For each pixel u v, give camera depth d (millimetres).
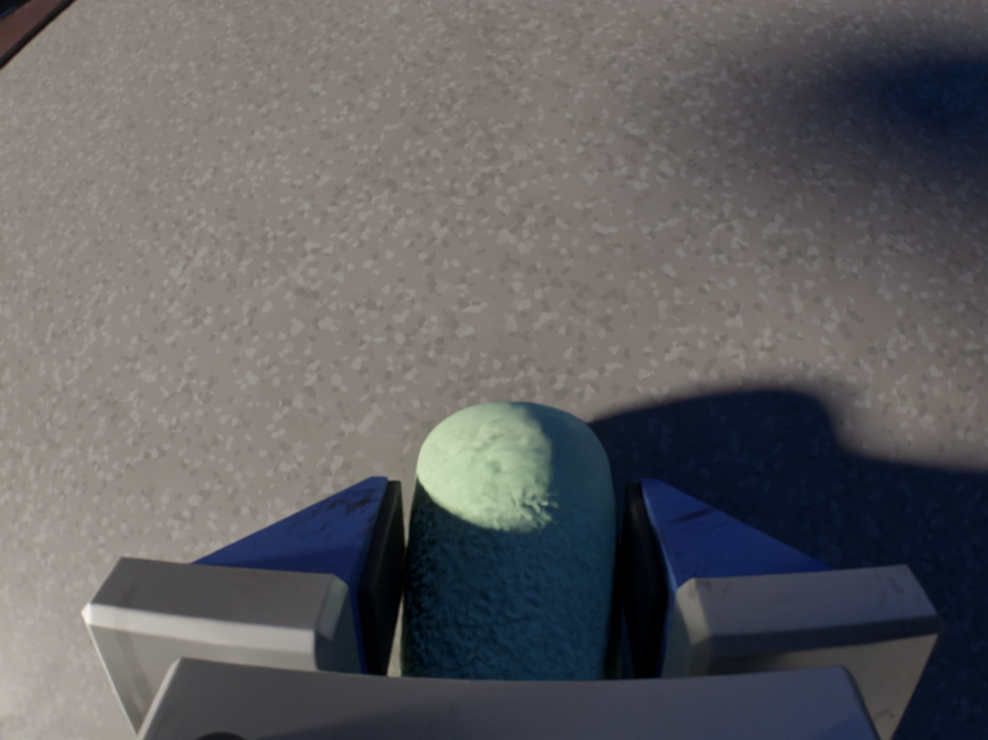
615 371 138
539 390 139
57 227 175
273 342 151
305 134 171
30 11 218
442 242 154
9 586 139
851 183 146
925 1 163
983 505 117
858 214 143
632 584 101
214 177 171
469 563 98
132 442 148
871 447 125
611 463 132
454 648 94
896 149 147
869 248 140
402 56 177
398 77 174
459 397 141
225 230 164
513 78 168
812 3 167
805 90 156
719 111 157
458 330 146
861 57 158
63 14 216
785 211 145
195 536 138
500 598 95
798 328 136
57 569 139
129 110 187
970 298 132
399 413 141
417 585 102
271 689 59
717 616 71
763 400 132
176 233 167
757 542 90
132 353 156
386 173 163
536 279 148
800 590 73
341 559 88
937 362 129
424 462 111
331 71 178
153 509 141
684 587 76
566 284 146
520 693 59
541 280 147
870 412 128
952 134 147
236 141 174
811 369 132
